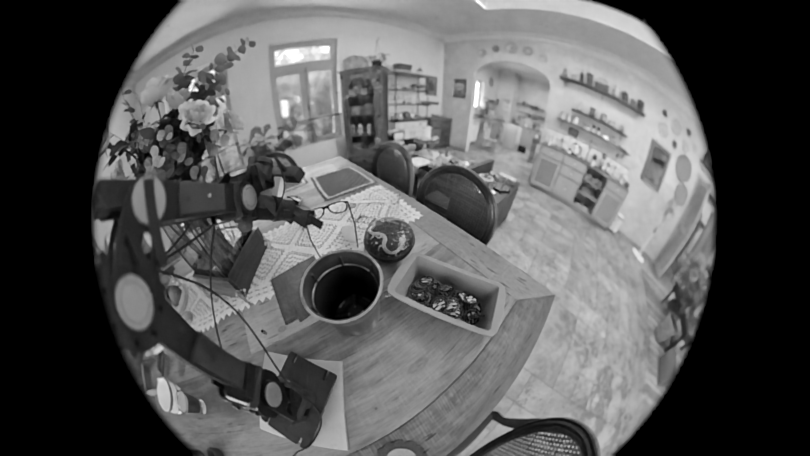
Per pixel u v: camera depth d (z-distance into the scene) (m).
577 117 1.714
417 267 0.476
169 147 0.101
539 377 0.627
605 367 0.411
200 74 0.129
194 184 0.095
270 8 0.679
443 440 0.153
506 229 1.838
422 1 1.294
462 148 4.258
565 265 1.356
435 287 0.443
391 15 1.792
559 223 1.936
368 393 0.243
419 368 0.293
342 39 1.838
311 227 0.648
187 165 0.168
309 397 0.187
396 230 0.488
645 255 1.093
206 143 0.202
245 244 0.403
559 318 0.937
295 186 0.941
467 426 0.173
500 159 4.027
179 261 0.389
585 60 1.013
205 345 0.066
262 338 0.294
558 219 2.012
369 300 0.428
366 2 1.276
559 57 1.391
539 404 0.469
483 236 0.686
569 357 0.653
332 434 0.149
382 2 1.323
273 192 0.328
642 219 1.148
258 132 1.694
